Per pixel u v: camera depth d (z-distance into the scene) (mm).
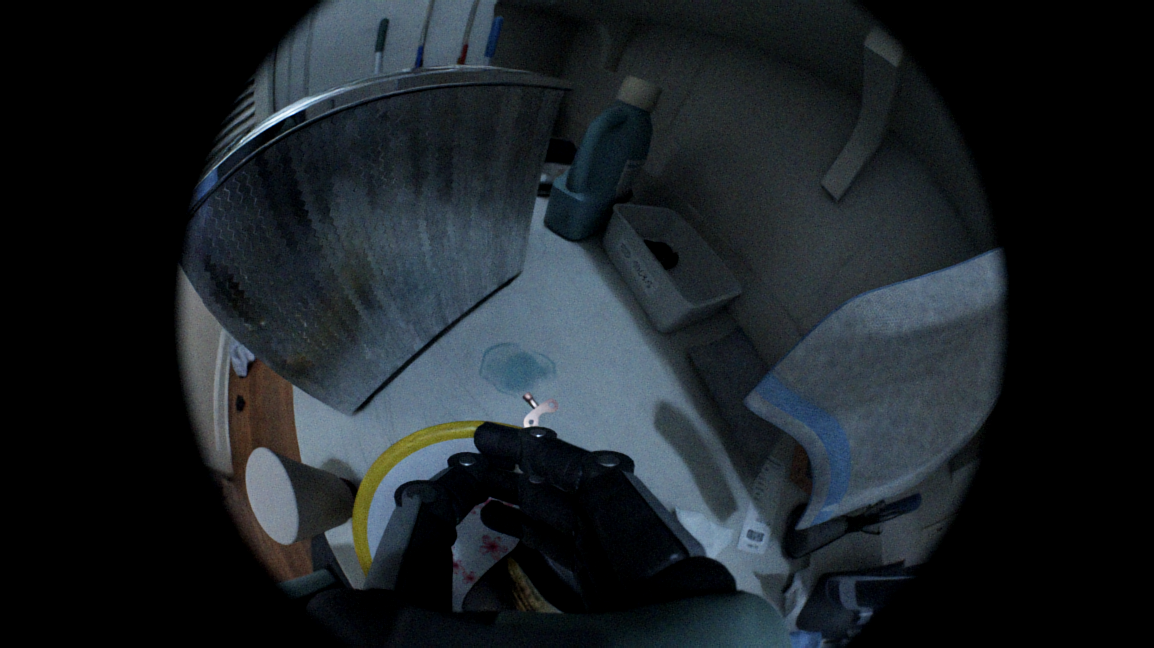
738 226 381
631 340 314
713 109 322
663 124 420
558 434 220
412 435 136
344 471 119
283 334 63
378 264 116
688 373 313
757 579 149
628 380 279
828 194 225
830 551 169
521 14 343
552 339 279
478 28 333
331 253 80
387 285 132
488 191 166
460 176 133
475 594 74
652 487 213
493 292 288
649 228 443
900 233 145
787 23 76
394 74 99
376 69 254
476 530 139
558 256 360
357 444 140
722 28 184
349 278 99
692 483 225
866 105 78
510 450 85
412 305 167
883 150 120
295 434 489
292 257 56
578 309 315
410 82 56
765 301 361
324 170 52
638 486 57
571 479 70
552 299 311
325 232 70
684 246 428
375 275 118
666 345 329
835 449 91
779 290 350
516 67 517
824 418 101
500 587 82
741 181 345
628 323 329
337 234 78
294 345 73
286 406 520
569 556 67
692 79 319
